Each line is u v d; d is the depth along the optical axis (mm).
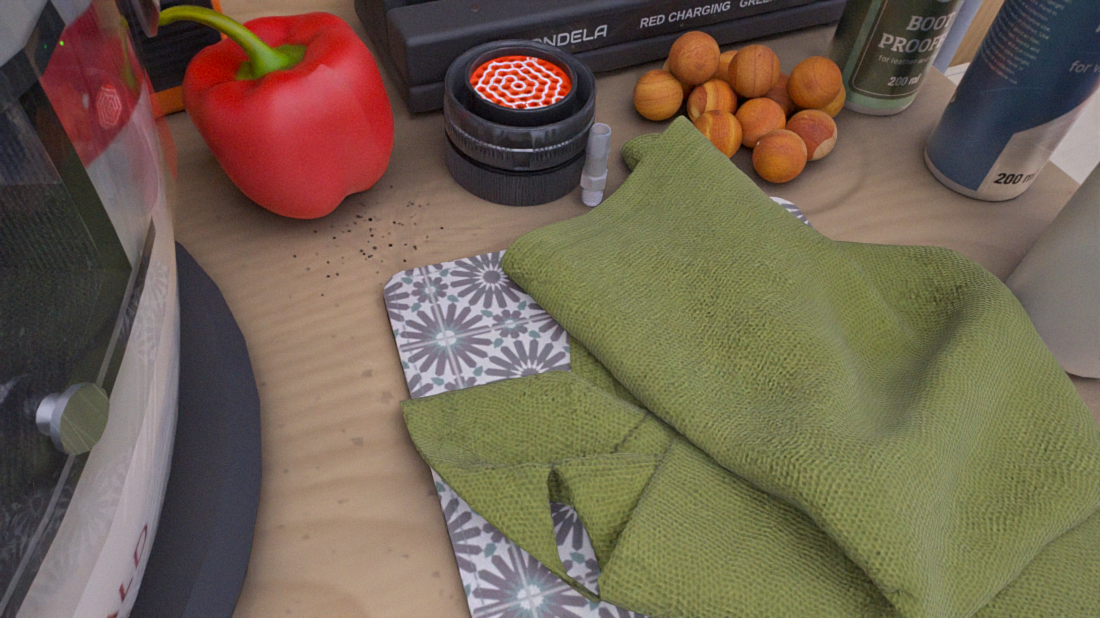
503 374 302
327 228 351
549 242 328
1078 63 329
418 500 273
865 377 300
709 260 321
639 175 369
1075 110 349
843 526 230
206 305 291
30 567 138
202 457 252
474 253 347
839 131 418
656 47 431
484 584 252
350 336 315
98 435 132
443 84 392
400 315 317
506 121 342
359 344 313
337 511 269
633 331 298
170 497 243
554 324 319
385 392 300
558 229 340
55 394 128
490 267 336
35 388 149
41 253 159
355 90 314
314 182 321
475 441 280
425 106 396
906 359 311
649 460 266
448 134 361
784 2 447
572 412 284
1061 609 244
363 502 271
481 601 248
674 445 272
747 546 244
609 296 309
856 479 236
